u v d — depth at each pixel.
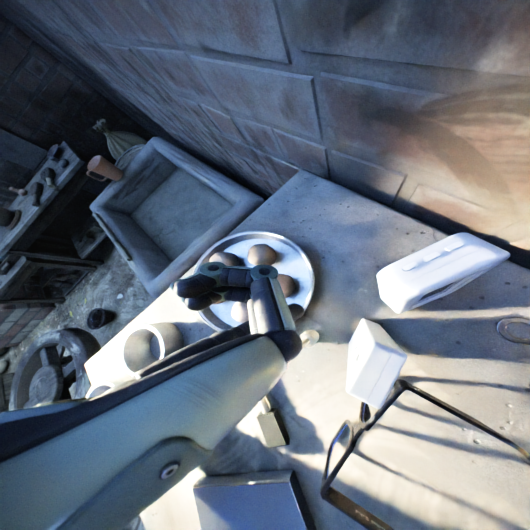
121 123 1.517
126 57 0.396
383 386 0.101
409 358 0.193
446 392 0.178
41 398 1.028
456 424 0.171
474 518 0.155
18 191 1.357
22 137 1.286
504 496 0.152
